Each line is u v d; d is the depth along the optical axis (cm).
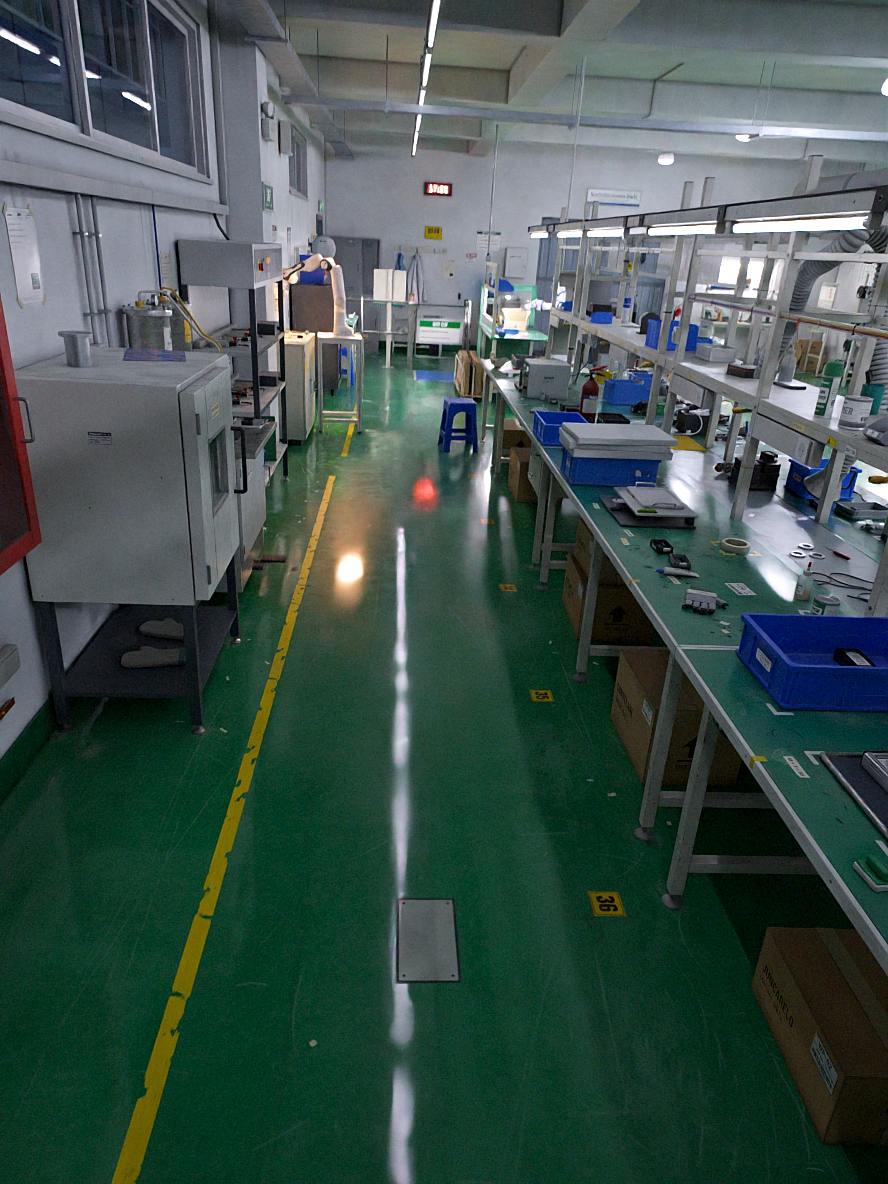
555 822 274.5
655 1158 175.9
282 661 367.3
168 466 267.1
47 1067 187.4
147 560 280.1
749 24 571.0
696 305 1441.5
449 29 562.8
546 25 564.7
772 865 237.6
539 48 652.3
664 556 292.6
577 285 650.8
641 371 708.5
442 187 1340.0
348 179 1333.1
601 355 738.9
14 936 220.3
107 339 355.5
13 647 267.6
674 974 219.9
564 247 707.2
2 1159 169.4
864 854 150.3
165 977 210.5
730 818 282.0
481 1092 186.7
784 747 181.6
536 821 274.5
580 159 1338.7
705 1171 174.2
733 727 188.0
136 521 274.2
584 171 1346.1
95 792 276.5
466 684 357.2
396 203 1350.8
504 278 1406.5
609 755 312.8
